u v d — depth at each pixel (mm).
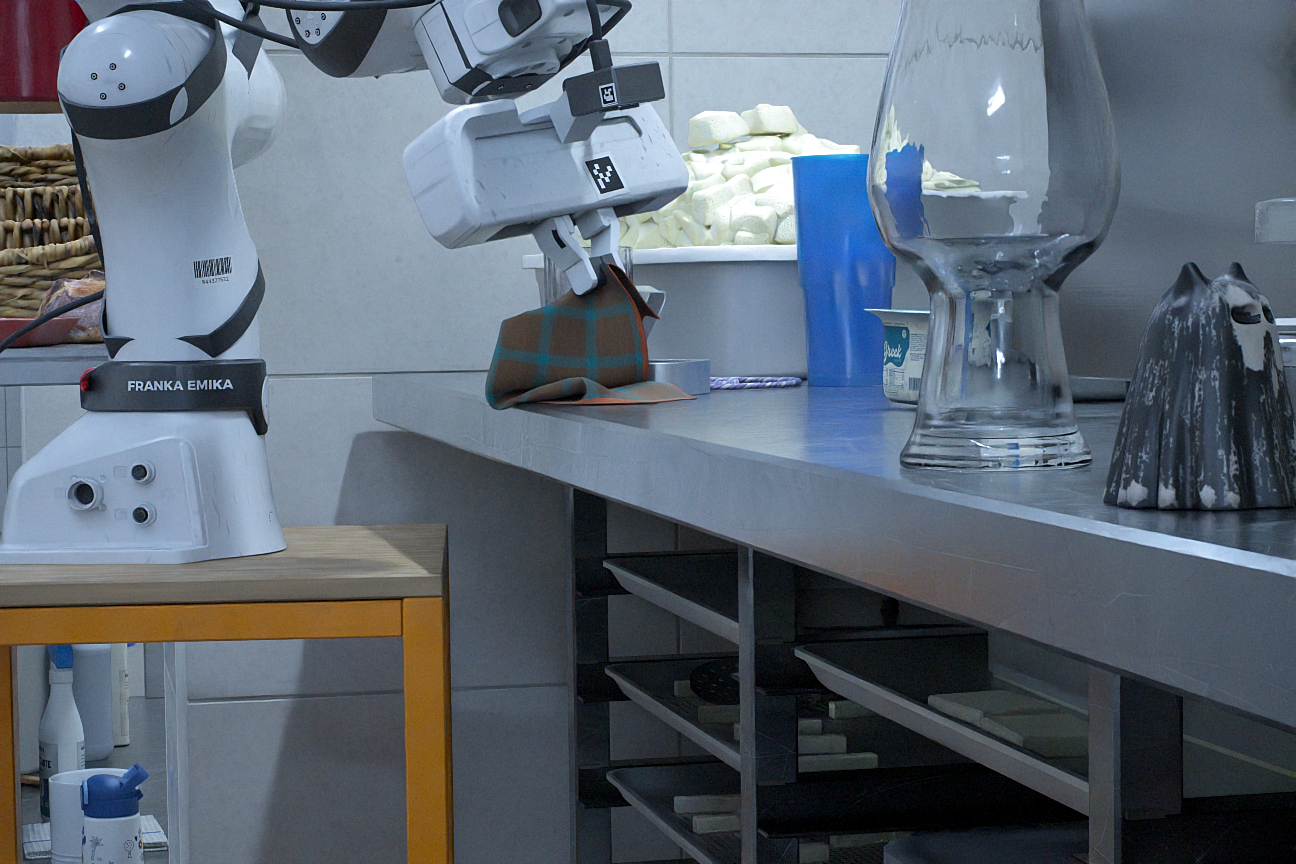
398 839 2347
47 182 3541
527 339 1577
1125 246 1231
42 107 2374
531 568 2362
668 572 2157
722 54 2380
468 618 2352
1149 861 1057
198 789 2306
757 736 1608
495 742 2362
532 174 1573
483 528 2351
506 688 2364
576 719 2162
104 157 1822
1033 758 1199
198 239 1862
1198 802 1084
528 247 2348
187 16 1900
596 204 1601
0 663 2095
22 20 2295
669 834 1969
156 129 1799
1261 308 752
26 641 1729
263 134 1953
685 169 1665
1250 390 745
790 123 2107
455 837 2358
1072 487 834
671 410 1456
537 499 2360
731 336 1933
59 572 1787
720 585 2160
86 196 1912
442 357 2335
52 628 1729
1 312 3321
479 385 1942
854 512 916
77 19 2317
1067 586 725
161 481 1860
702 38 2374
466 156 1538
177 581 1732
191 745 2303
